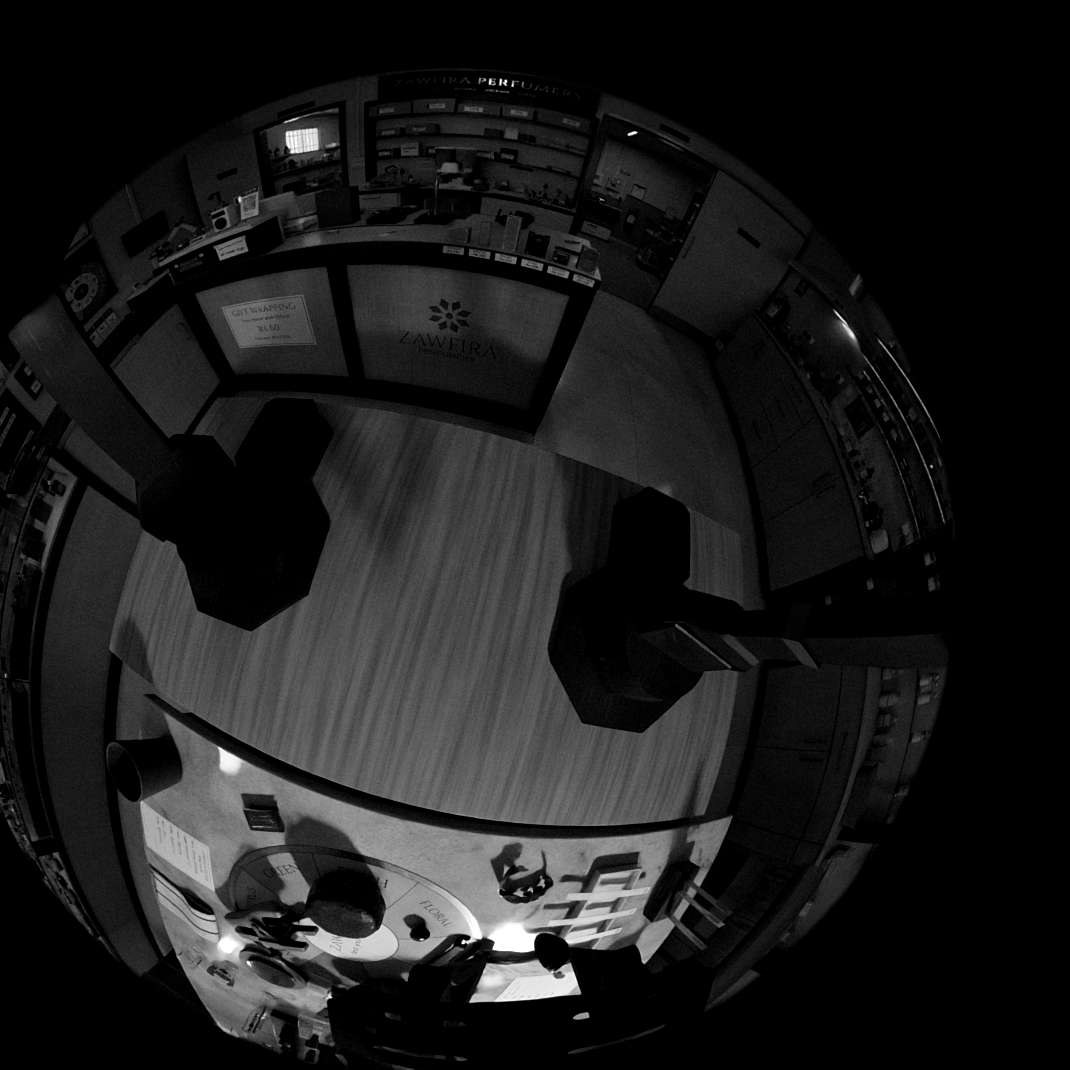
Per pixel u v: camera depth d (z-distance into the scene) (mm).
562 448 1533
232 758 299
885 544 443
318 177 1699
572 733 329
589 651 341
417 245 664
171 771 256
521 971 214
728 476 1623
